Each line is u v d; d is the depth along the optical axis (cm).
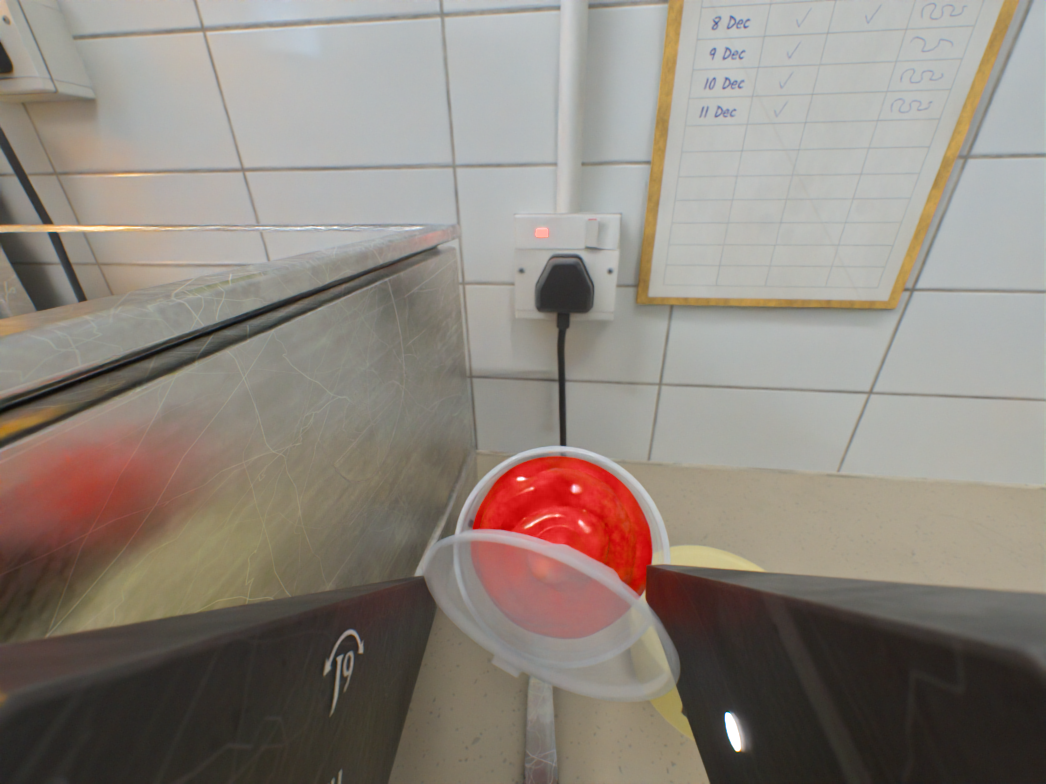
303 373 12.8
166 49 33.6
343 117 34.2
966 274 33.9
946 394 38.6
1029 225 31.9
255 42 32.6
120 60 34.3
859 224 32.2
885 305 34.6
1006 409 38.5
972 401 38.6
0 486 6.1
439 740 22.9
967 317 35.4
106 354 7.4
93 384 8.0
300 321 12.6
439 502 27.0
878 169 30.5
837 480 43.0
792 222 32.7
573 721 23.6
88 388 7.9
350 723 6.0
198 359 9.3
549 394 43.6
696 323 38.4
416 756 22.2
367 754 6.5
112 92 35.5
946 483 42.3
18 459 6.3
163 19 32.7
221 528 10.0
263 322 11.9
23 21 31.0
